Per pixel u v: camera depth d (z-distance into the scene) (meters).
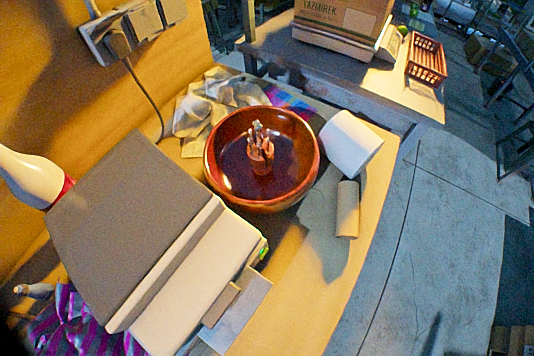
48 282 0.244
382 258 1.003
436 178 1.309
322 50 0.700
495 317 0.723
